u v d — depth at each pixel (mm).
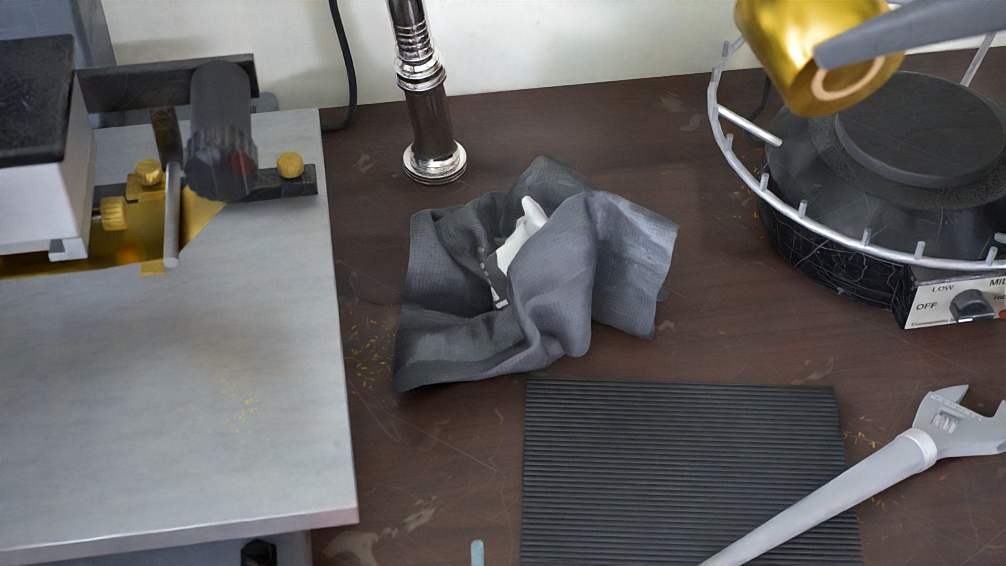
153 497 645
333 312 734
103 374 701
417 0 842
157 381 698
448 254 846
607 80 1056
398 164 979
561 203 868
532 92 1042
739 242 921
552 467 777
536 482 770
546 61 1033
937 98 886
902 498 767
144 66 698
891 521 756
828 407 810
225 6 950
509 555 739
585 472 775
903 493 770
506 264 835
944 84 897
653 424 800
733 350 849
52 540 627
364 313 871
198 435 673
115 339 719
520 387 826
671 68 1058
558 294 803
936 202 828
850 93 544
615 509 756
